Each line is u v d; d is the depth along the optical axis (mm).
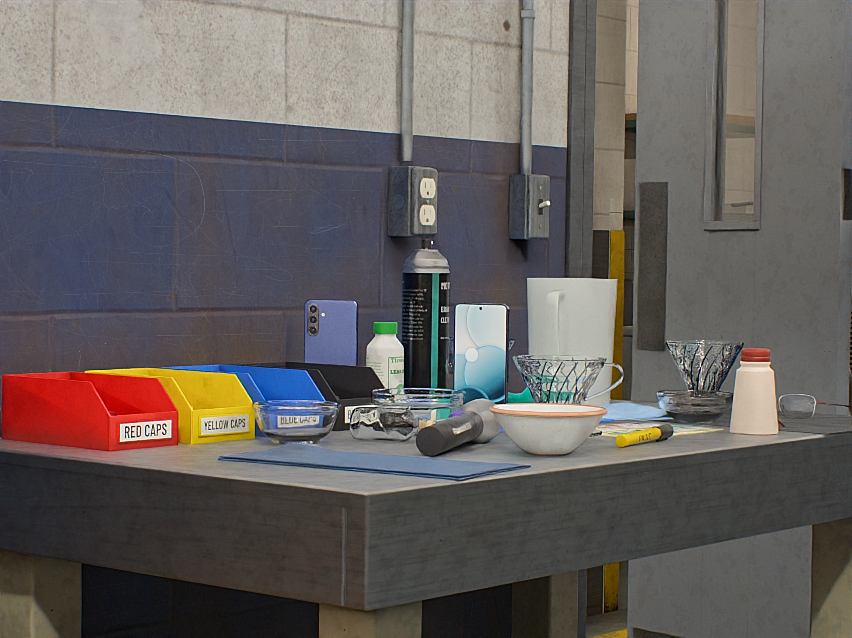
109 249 2522
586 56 3280
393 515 1931
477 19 3074
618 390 6309
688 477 2335
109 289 2524
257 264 2725
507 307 2545
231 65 2675
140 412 2353
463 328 2573
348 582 1919
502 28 3123
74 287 2480
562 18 3243
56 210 2454
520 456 2247
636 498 2253
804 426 2688
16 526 2238
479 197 3093
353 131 2865
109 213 2520
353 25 2858
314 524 1946
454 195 3046
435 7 2996
